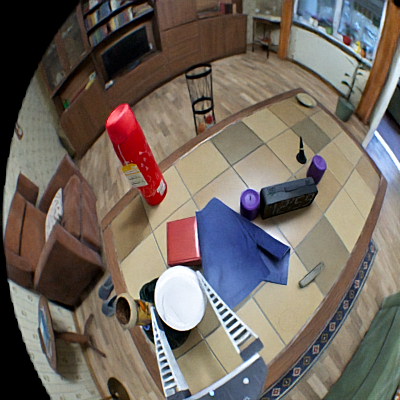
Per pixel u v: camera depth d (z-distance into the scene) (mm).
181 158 567
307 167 549
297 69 2149
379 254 998
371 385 342
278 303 393
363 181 539
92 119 1303
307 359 775
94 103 1188
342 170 552
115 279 403
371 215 481
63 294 578
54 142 924
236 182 522
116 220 477
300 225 469
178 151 576
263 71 1996
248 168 542
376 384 317
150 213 485
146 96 1850
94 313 823
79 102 954
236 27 1784
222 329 371
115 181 1274
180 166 550
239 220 450
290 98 722
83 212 800
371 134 1204
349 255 433
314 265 426
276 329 369
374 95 1209
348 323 834
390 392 237
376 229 1082
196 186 518
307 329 363
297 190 419
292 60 2193
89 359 640
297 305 389
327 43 1386
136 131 301
